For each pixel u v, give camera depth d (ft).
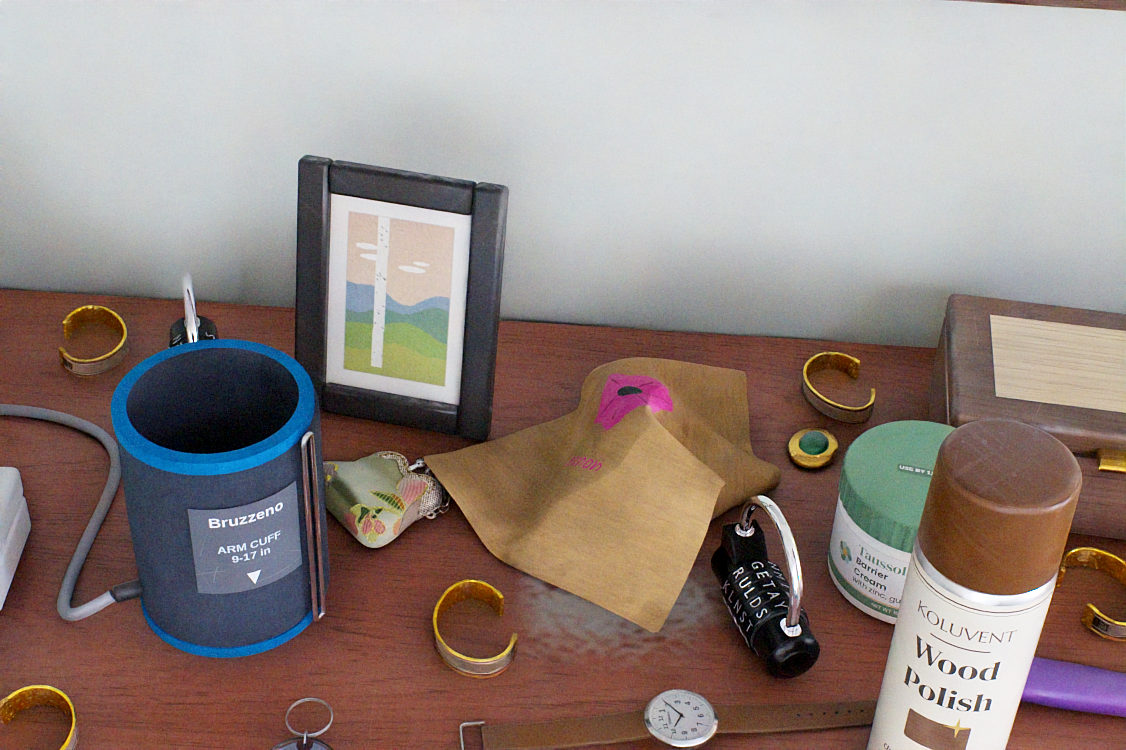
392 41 3.569
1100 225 3.756
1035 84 3.554
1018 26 3.476
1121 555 3.368
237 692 2.998
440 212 3.377
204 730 2.928
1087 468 3.279
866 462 3.164
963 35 3.495
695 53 3.551
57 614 3.128
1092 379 3.355
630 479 3.221
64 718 2.936
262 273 3.951
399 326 3.504
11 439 3.511
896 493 3.099
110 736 2.909
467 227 3.378
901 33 3.499
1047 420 3.250
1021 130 3.622
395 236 3.420
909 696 2.698
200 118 3.707
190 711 2.960
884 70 3.552
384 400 3.557
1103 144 3.632
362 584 3.221
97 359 3.662
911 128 3.632
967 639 2.564
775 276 3.883
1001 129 3.623
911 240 3.805
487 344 3.448
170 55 3.616
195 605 2.986
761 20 3.497
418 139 3.711
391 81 3.627
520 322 3.906
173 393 3.047
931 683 2.648
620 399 3.351
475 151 3.722
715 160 3.705
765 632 3.032
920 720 2.703
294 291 3.978
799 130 3.649
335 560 3.269
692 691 3.005
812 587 3.263
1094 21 3.461
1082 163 3.663
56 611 3.134
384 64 3.603
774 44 3.529
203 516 2.846
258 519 2.884
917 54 3.526
